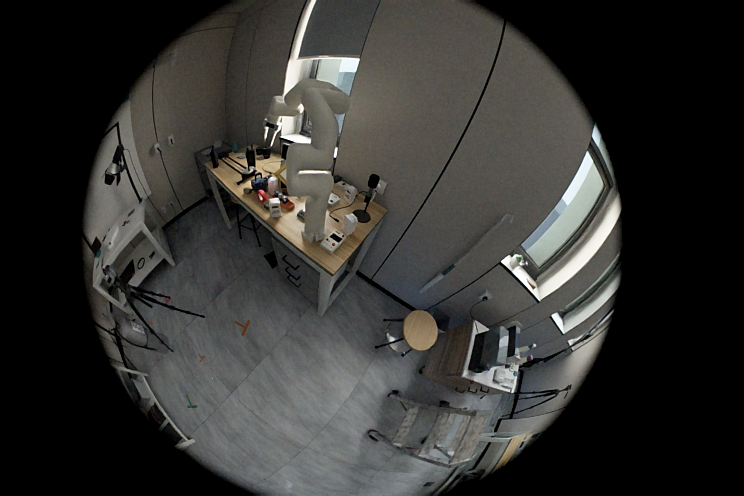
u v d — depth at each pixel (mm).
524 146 360
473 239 797
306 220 664
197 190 1604
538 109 190
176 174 1156
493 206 627
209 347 834
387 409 866
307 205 604
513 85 208
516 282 715
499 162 493
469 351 751
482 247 783
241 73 794
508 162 461
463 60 275
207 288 1148
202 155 1207
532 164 374
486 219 688
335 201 903
